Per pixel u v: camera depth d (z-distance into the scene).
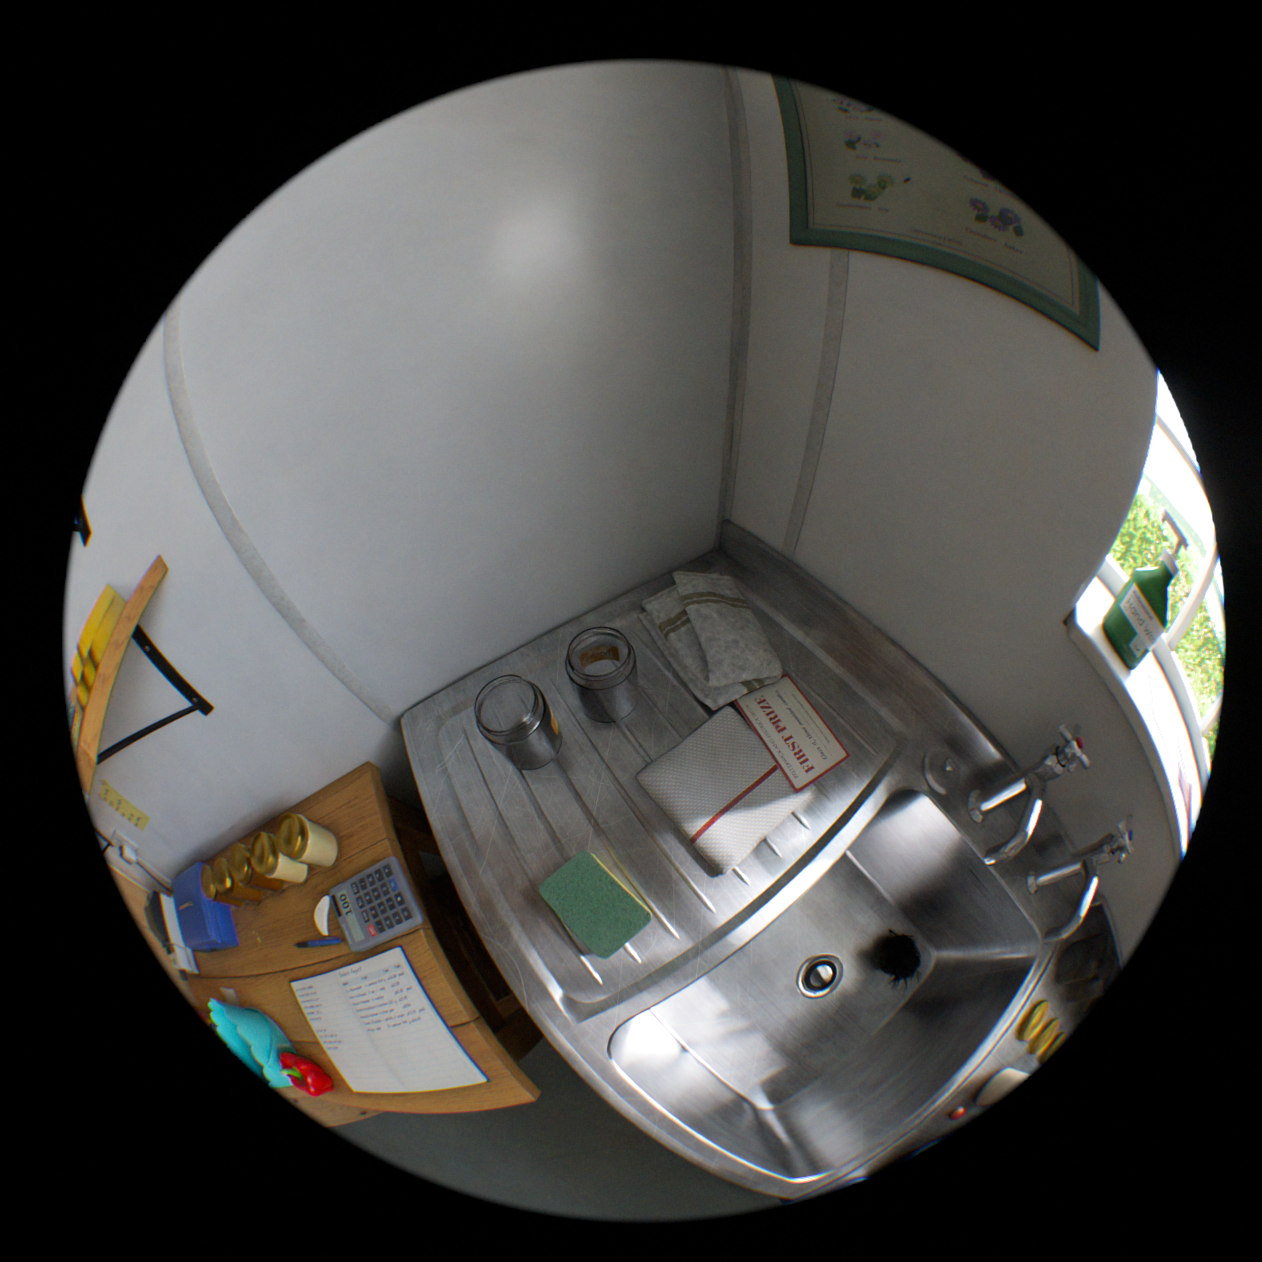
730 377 0.396
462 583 0.386
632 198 0.163
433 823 0.333
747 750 0.384
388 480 0.260
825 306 0.242
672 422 0.406
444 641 0.419
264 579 0.215
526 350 0.254
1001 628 0.259
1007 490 0.197
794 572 0.494
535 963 0.246
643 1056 0.218
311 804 0.379
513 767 0.387
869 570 0.396
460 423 0.269
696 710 0.431
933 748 0.357
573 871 0.287
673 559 0.588
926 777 0.335
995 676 0.282
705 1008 0.359
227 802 0.264
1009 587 0.235
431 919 0.381
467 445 0.289
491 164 0.078
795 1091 0.208
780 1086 0.225
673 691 0.450
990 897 0.238
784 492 0.454
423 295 0.162
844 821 0.325
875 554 0.378
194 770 0.199
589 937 0.247
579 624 0.517
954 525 0.269
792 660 0.472
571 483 0.389
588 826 0.346
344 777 0.418
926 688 0.368
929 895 0.347
